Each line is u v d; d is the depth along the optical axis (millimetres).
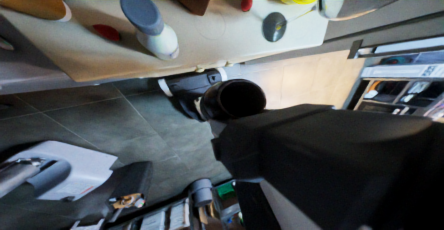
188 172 1858
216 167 2046
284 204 133
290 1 219
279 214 128
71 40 171
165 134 1325
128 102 1019
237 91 163
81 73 194
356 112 72
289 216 122
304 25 275
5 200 1136
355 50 414
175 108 1193
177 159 1613
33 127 897
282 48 288
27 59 213
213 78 943
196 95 1027
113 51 192
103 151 1194
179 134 1390
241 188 186
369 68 1834
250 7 207
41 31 158
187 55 230
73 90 855
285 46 288
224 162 70
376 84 1925
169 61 225
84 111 949
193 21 204
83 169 958
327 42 482
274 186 59
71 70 188
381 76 1766
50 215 1419
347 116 66
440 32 277
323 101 2016
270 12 236
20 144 929
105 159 1146
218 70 977
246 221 149
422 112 1589
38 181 936
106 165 1109
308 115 75
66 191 922
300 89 1656
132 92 987
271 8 233
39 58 217
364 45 393
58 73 236
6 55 203
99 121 1026
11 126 852
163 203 2122
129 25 182
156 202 2028
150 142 1318
